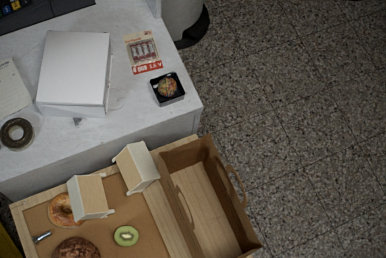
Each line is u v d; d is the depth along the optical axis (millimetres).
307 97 2271
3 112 1140
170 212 1227
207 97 2227
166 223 1216
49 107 1111
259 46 2345
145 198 1234
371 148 2208
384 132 2243
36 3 1185
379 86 2327
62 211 1175
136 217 1215
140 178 1158
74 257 1077
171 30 2198
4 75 1173
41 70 1104
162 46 1254
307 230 2050
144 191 1240
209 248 1204
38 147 1133
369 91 2312
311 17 2432
